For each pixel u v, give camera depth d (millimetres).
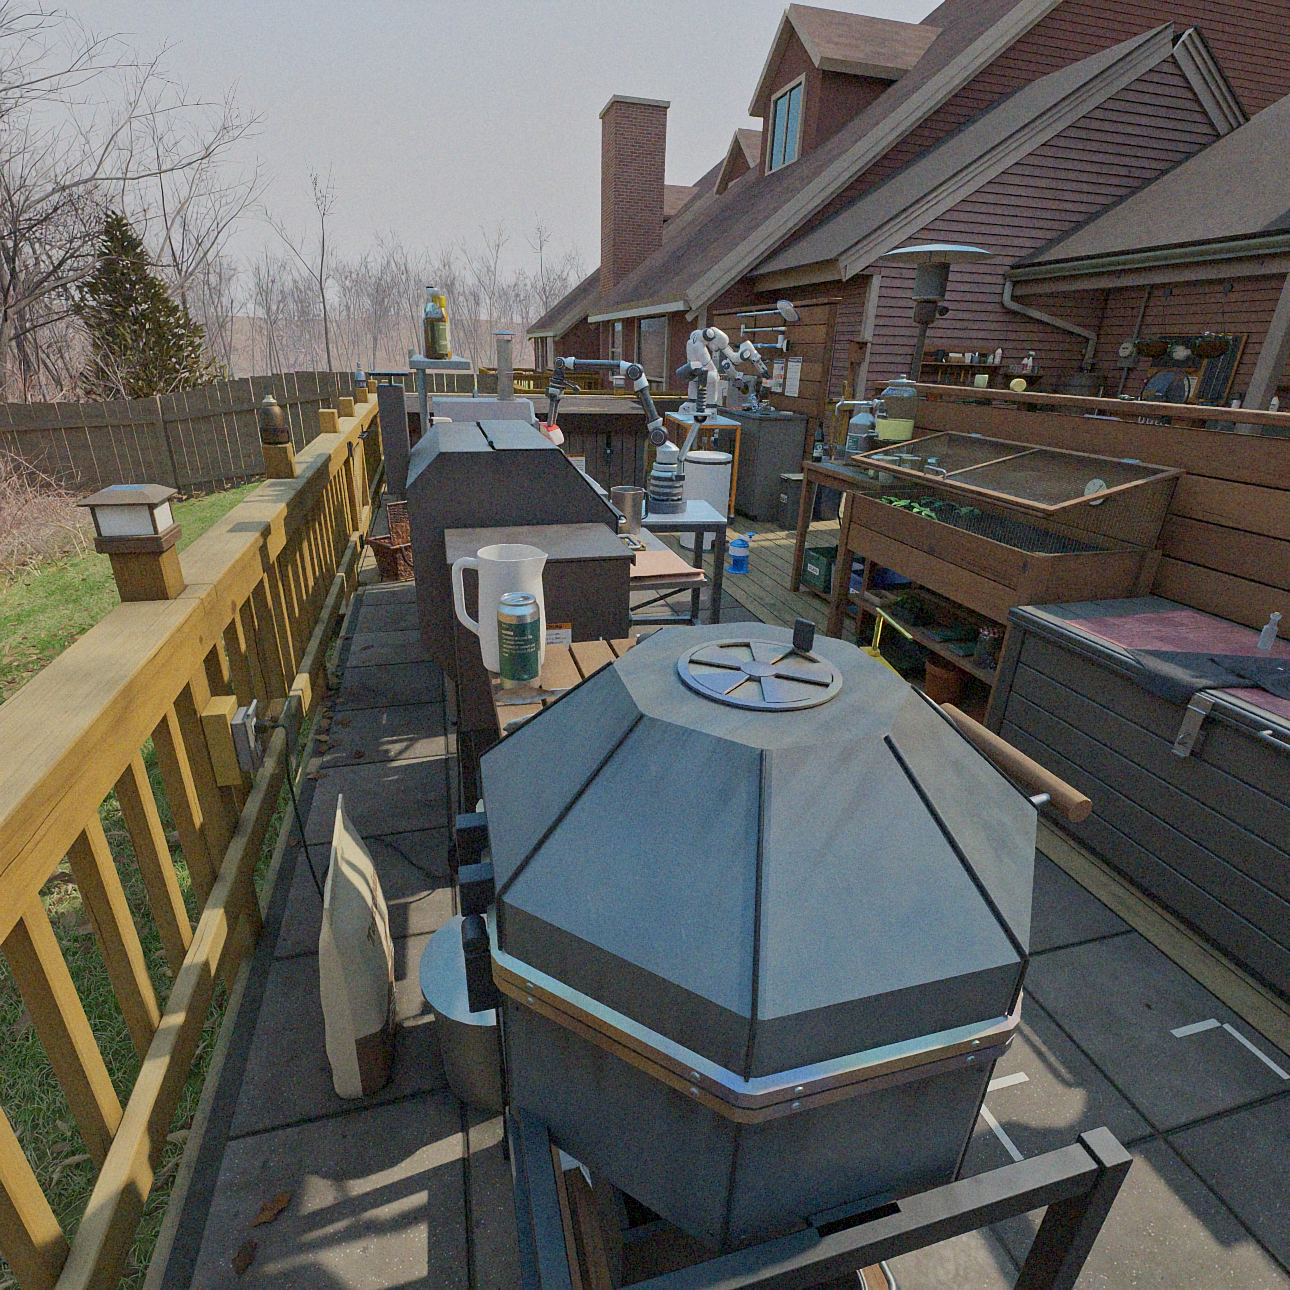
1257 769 1656
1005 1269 1150
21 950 863
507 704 1089
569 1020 564
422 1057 1466
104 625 1242
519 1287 1111
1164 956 1770
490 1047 1278
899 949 511
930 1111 573
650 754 586
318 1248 1152
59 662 1097
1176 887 1869
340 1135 1317
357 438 4579
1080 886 1999
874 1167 583
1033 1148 1329
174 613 1305
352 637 3553
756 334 6800
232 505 8243
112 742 1016
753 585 4514
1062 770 2194
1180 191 7636
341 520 3841
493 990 648
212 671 1646
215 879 1492
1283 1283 1143
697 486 5071
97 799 962
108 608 5041
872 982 498
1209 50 7985
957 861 549
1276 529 2169
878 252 7947
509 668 1091
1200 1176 1294
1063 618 2216
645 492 2322
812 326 5805
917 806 562
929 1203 594
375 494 5541
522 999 588
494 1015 1246
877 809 554
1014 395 3078
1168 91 8143
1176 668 1858
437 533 1596
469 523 1606
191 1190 1230
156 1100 1063
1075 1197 655
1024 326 8804
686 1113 539
